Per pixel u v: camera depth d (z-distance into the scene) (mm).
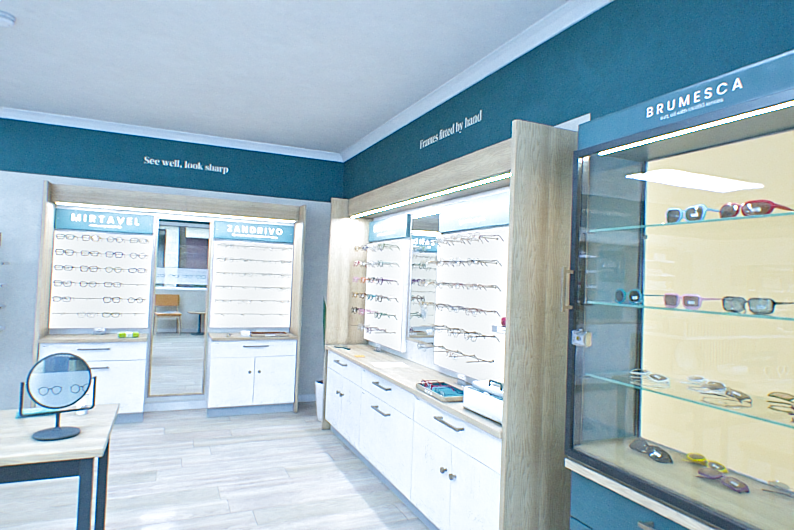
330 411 4420
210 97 3965
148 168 4938
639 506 1605
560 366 2244
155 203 4721
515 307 2151
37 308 4218
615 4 2244
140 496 3102
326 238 5642
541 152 2214
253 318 5257
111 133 4815
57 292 4576
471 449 2396
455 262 2955
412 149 4091
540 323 2202
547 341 2216
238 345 4875
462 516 2439
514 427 2142
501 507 2131
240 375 4879
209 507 2994
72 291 4622
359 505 3096
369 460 3549
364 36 2851
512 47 2852
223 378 4817
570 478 2260
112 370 4450
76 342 4319
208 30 2852
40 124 4591
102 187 4781
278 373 5023
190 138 5066
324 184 5639
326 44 2969
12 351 4492
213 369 4782
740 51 1734
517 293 2155
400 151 4307
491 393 2403
